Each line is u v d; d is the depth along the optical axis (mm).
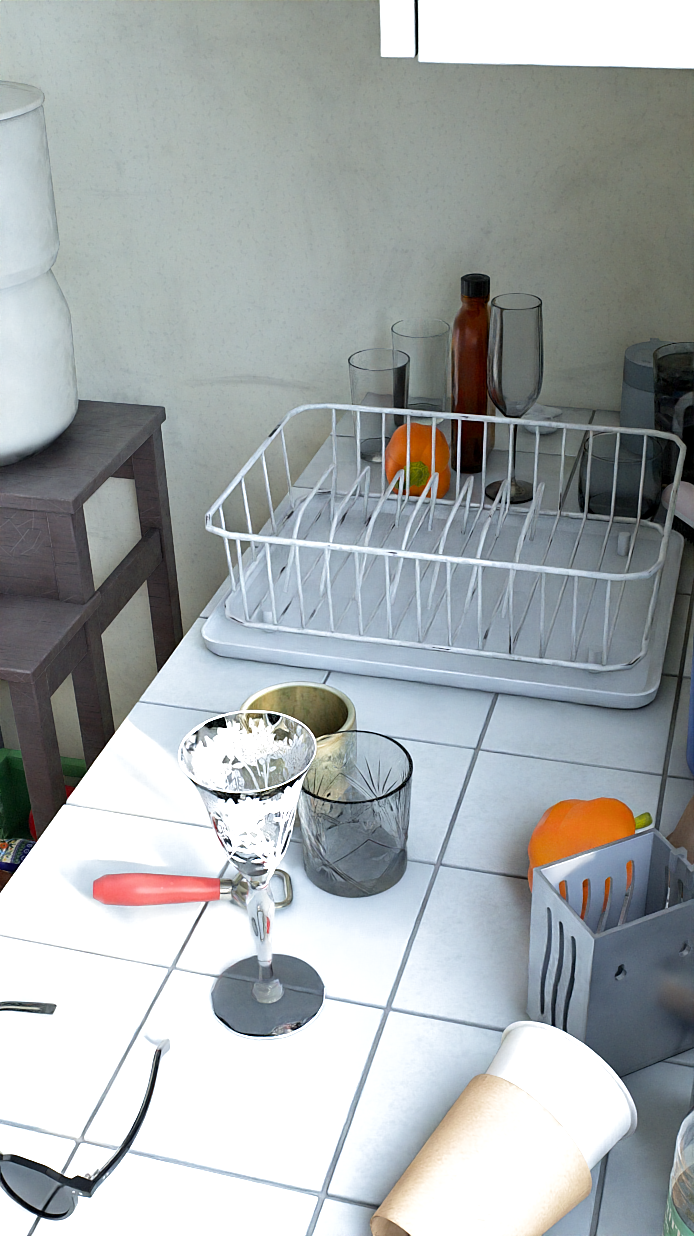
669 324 1671
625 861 859
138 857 1049
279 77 1650
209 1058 882
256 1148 823
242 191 1733
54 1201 772
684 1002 845
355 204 1702
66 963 957
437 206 1676
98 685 1807
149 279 1827
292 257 1758
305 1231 775
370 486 1577
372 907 995
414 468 1509
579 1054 770
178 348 1867
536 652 1254
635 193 1605
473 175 1646
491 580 1367
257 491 1945
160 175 1751
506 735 1167
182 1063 879
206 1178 807
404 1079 863
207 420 1910
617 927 788
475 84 1593
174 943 970
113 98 1718
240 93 1672
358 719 1192
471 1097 760
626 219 1623
